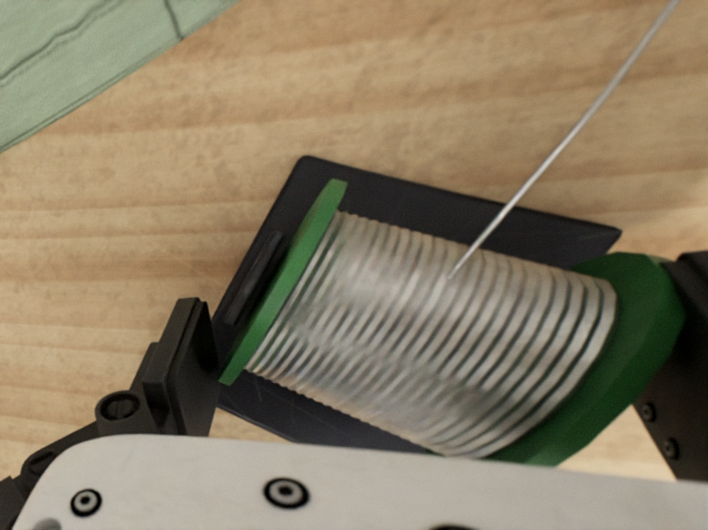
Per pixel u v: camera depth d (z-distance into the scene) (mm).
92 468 87
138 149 185
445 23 157
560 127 151
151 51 177
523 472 66
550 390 106
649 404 111
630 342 101
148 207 185
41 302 202
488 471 67
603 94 98
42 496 87
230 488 75
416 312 111
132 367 192
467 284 111
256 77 172
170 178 182
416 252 115
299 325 118
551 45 151
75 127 192
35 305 203
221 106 175
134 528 75
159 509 76
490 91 155
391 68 161
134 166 186
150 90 182
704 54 144
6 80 194
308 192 164
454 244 119
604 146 149
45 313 202
